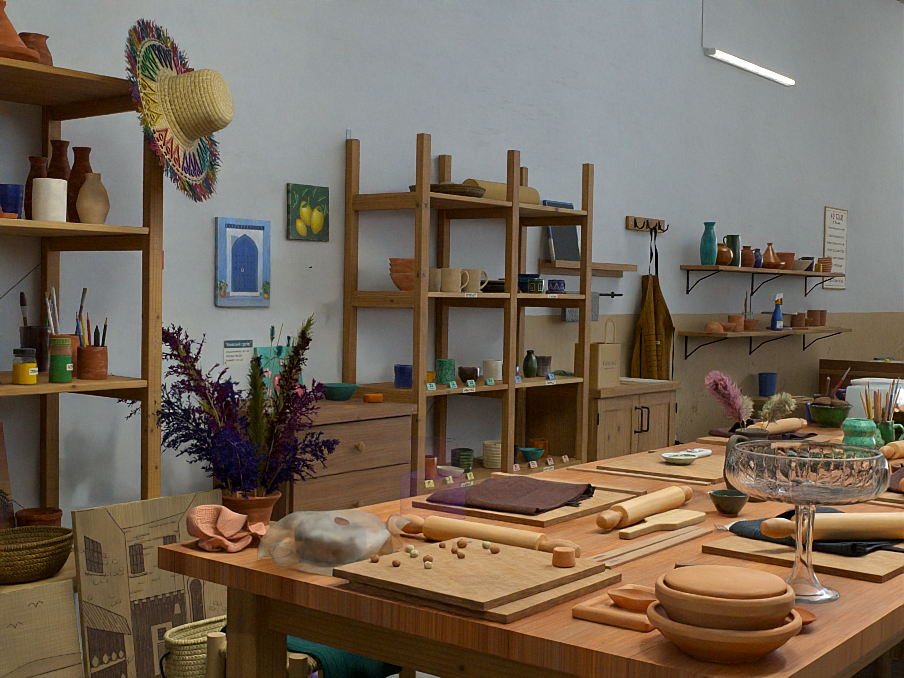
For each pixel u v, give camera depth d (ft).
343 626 6.599
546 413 17.674
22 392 9.347
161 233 10.344
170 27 12.405
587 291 16.775
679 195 21.532
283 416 11.853
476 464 16.258
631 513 7.734
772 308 25.064
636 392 17.906
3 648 9.136
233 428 11.646
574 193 18.738
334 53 14.356
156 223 10.297
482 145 16.783
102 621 9.795
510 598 5.660
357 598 5.944
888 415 11.681
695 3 21.728
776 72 24.738
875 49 29.513
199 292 12.874
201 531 6.868
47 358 10.839
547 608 5.730
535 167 17.850
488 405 17.163
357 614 5.946
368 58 14.837
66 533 10.393
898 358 31.930
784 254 24.190
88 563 9.747
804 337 26.504
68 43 11.449
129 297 12.152
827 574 6.540
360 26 14.696
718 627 4.864
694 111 21.865
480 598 5.557
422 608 5.702
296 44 13.851
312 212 14.095
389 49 15.140
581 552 7.000
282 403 11.140
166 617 10.306
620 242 19.932
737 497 8.128
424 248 13.885
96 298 11.837
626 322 20.205
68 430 11.644
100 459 11.955
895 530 7.131
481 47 16.667
